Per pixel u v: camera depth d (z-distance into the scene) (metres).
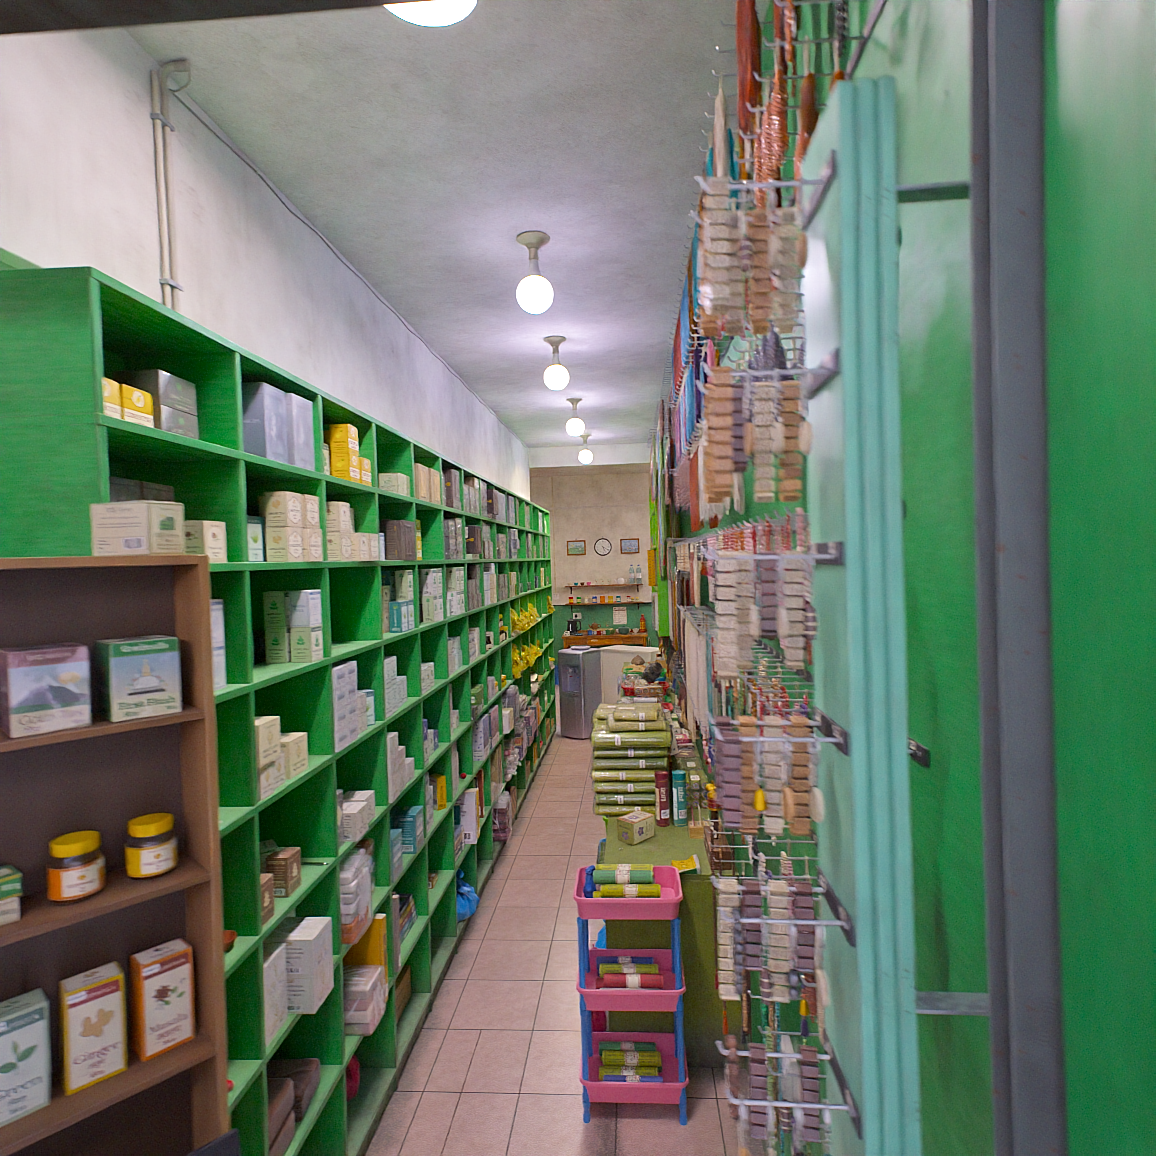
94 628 1.198
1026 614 0.565
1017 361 0.561
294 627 2.049
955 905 0.824
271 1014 1.794
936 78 0.812
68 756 1.173
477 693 4.064
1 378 1.266
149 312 1.428
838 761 0.721
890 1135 0.679
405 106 2.029
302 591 2.044
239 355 1.727
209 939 1.210
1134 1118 0.475
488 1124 2.460
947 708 0.825
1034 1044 0.571
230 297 2.124
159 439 1.413
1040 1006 0.570
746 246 0.699
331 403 2.260
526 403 5.864
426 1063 2.765
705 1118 2.456
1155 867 0.445
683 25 1.758
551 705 7.948
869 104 0.660
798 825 0.769
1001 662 0.567
